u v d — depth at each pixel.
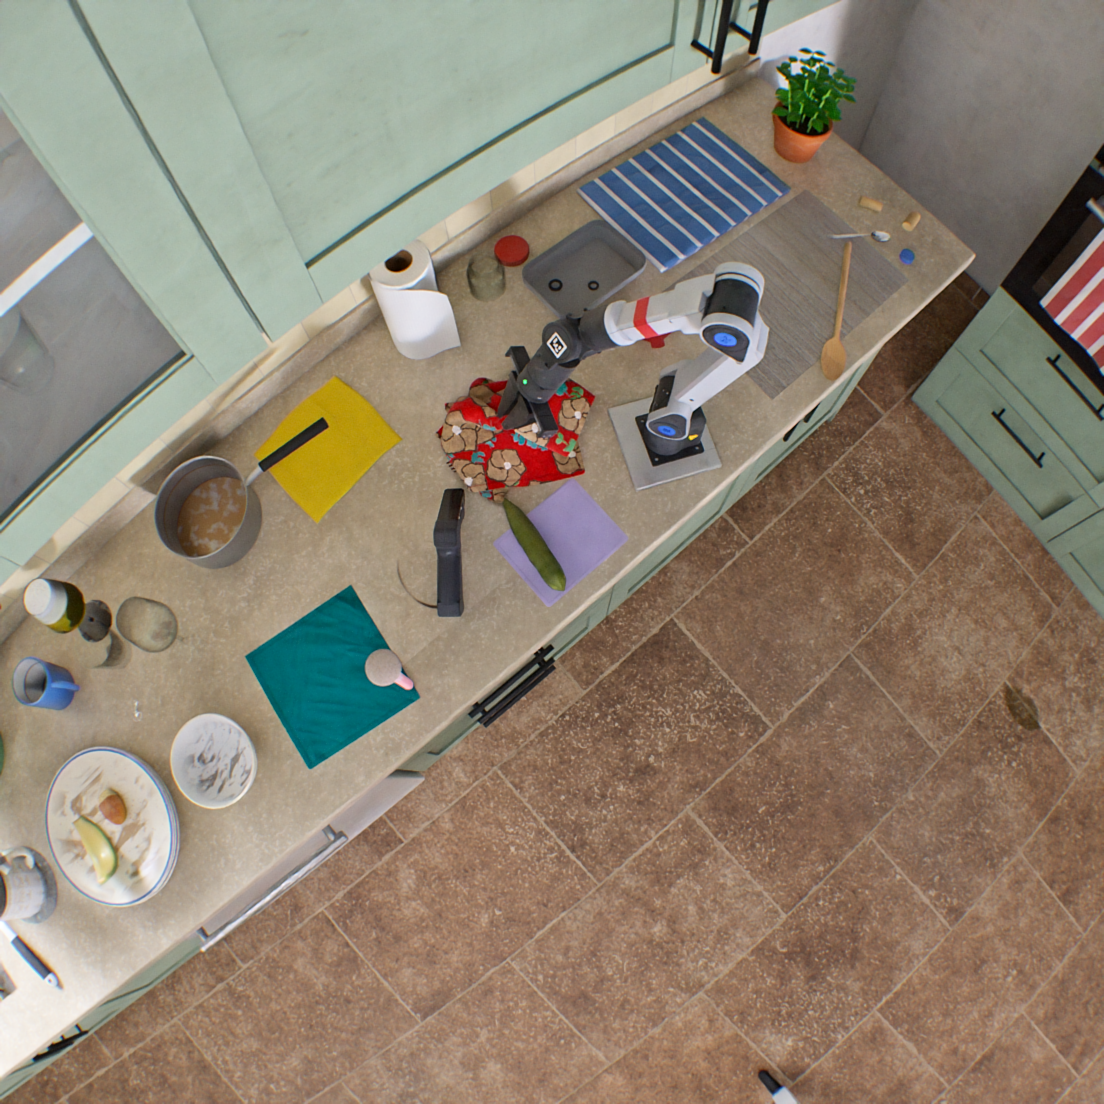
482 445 1.291
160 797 1.128
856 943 1.901
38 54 0.339
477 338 1.384
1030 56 1.597
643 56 0.771
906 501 2.250
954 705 2.078
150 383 0.660
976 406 2.025
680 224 1.438
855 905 1.932
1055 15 1.433
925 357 2.386
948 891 1.929
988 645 2.124
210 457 1.239
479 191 0.779
